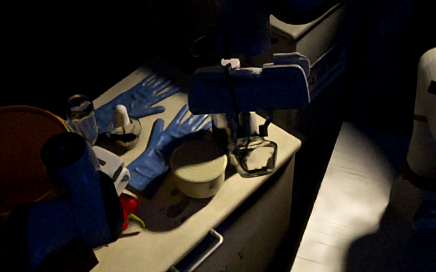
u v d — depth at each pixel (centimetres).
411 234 150.5
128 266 133.9
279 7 95.5
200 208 143.0
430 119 127.9
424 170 141.9
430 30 233.6
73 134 101.1
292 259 195.1
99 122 160.2
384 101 231.4
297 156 194.5
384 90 227.0
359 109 216.4
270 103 109.9
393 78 228.1
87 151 99.5
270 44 107.7
